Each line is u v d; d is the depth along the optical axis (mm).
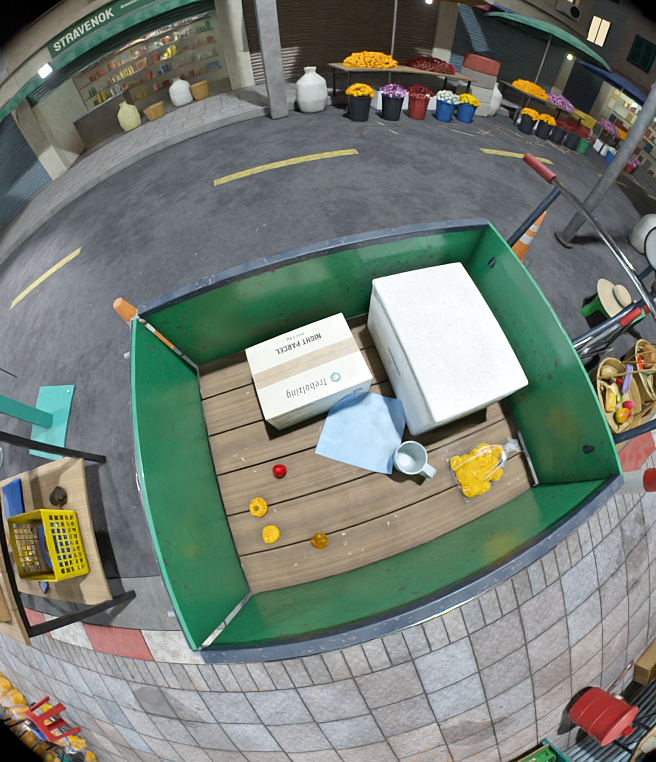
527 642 863
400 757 595
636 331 1485
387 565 647
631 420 1091
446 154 2150
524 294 637
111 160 2364
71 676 577
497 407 853
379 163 2018
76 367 1375
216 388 876
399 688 823
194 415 775
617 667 607
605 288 1290
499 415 844
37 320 1542
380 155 2078
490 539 543
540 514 527
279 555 709
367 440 816
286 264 616
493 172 2079
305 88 2190
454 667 852
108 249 1751
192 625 364
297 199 1814
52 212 2165
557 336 567
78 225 1984
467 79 2105
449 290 717
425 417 656
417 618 362
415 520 743
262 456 806
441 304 700
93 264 1703
